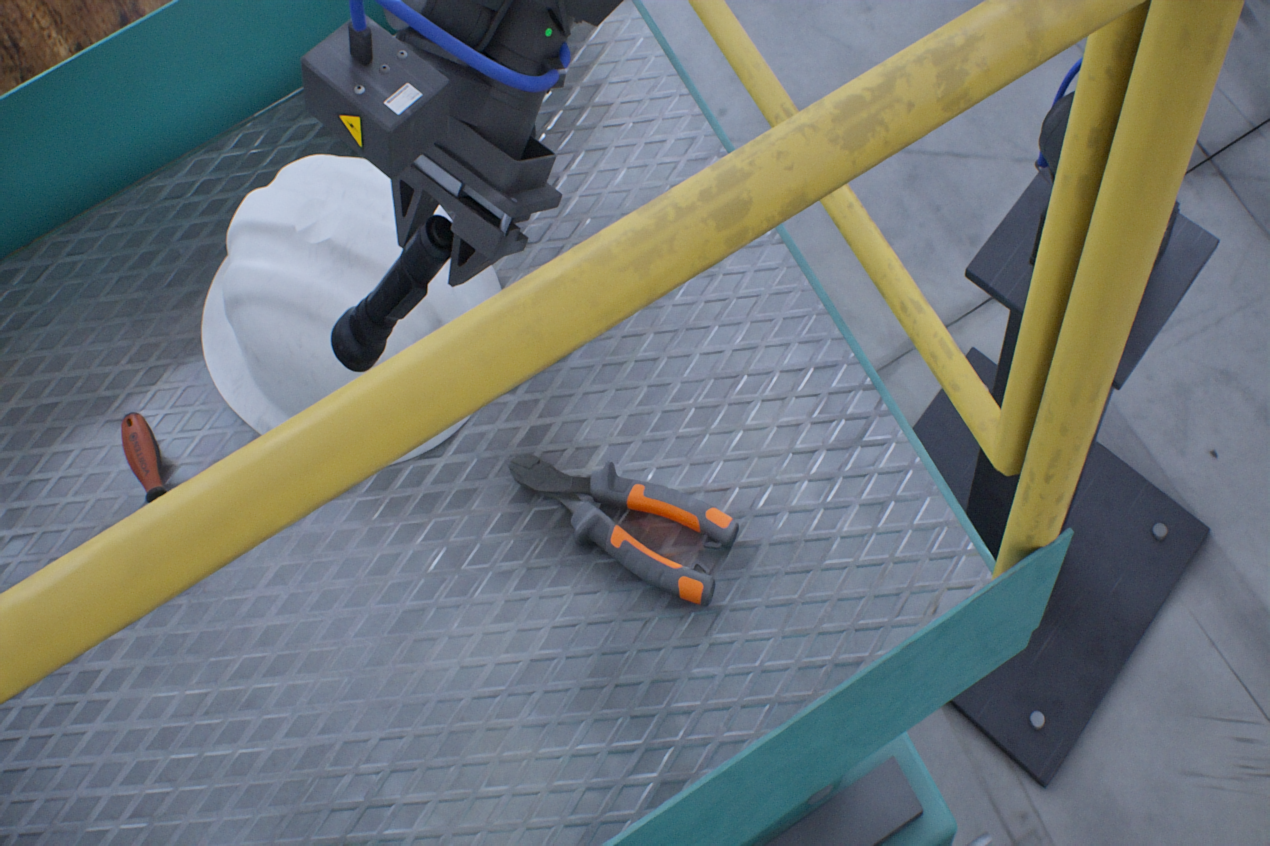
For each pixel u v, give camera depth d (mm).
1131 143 550
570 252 423
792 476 1034
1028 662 1706
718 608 996
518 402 1092
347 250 1003
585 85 1226
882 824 1398
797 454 1042
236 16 1178
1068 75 1144
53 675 1038
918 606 978
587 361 1101
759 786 869
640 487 1022
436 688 996
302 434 402
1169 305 1227
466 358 409
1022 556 854
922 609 977
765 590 998
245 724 1002
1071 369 684
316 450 402
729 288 1114
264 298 1014
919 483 1019
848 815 1407
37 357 1170
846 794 1416
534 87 711
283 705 1005
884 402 1055
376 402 405
